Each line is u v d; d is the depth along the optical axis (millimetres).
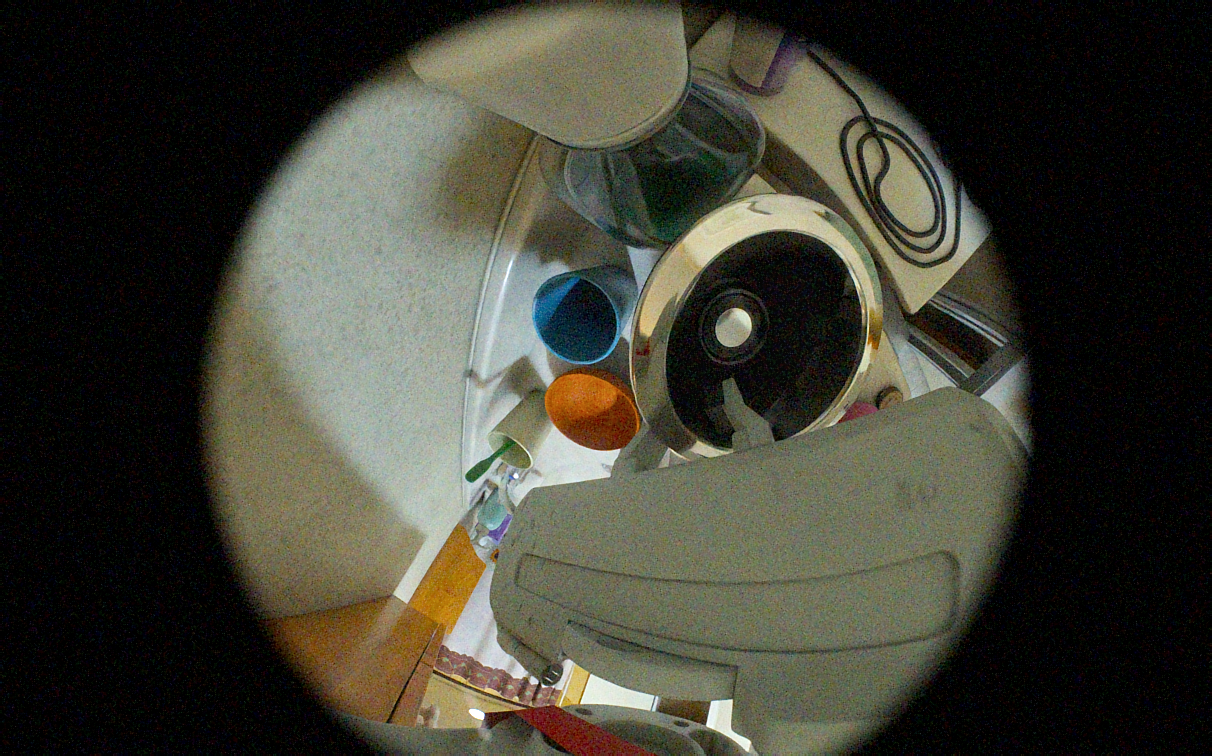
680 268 64
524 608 75
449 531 639
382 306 93
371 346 100
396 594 341
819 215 50
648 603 55
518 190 119
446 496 425
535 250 169
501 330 214
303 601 77
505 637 83
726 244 60
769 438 71
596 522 86
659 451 123
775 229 55
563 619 63
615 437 325
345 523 130
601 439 333
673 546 61
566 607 68
